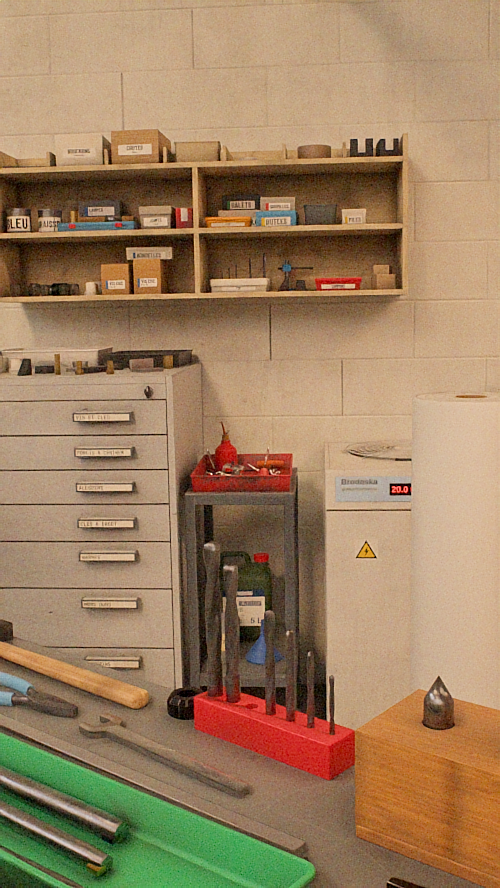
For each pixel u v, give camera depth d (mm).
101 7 3214
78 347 3341
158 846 729
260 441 3388
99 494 2755
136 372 2832
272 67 3204
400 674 2850
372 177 3222
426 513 2383
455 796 678
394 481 2766
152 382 2697
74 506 2765
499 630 2361
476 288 3258
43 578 2804
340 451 3127
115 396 2710
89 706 998
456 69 3161
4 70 3267
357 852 721
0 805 761
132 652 2816
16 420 2741
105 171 3059
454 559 2344
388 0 3147
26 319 3386
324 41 3179
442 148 3200
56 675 1059
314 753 838
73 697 1022
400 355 3309
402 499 2772
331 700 842
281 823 764
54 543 2786
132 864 706
